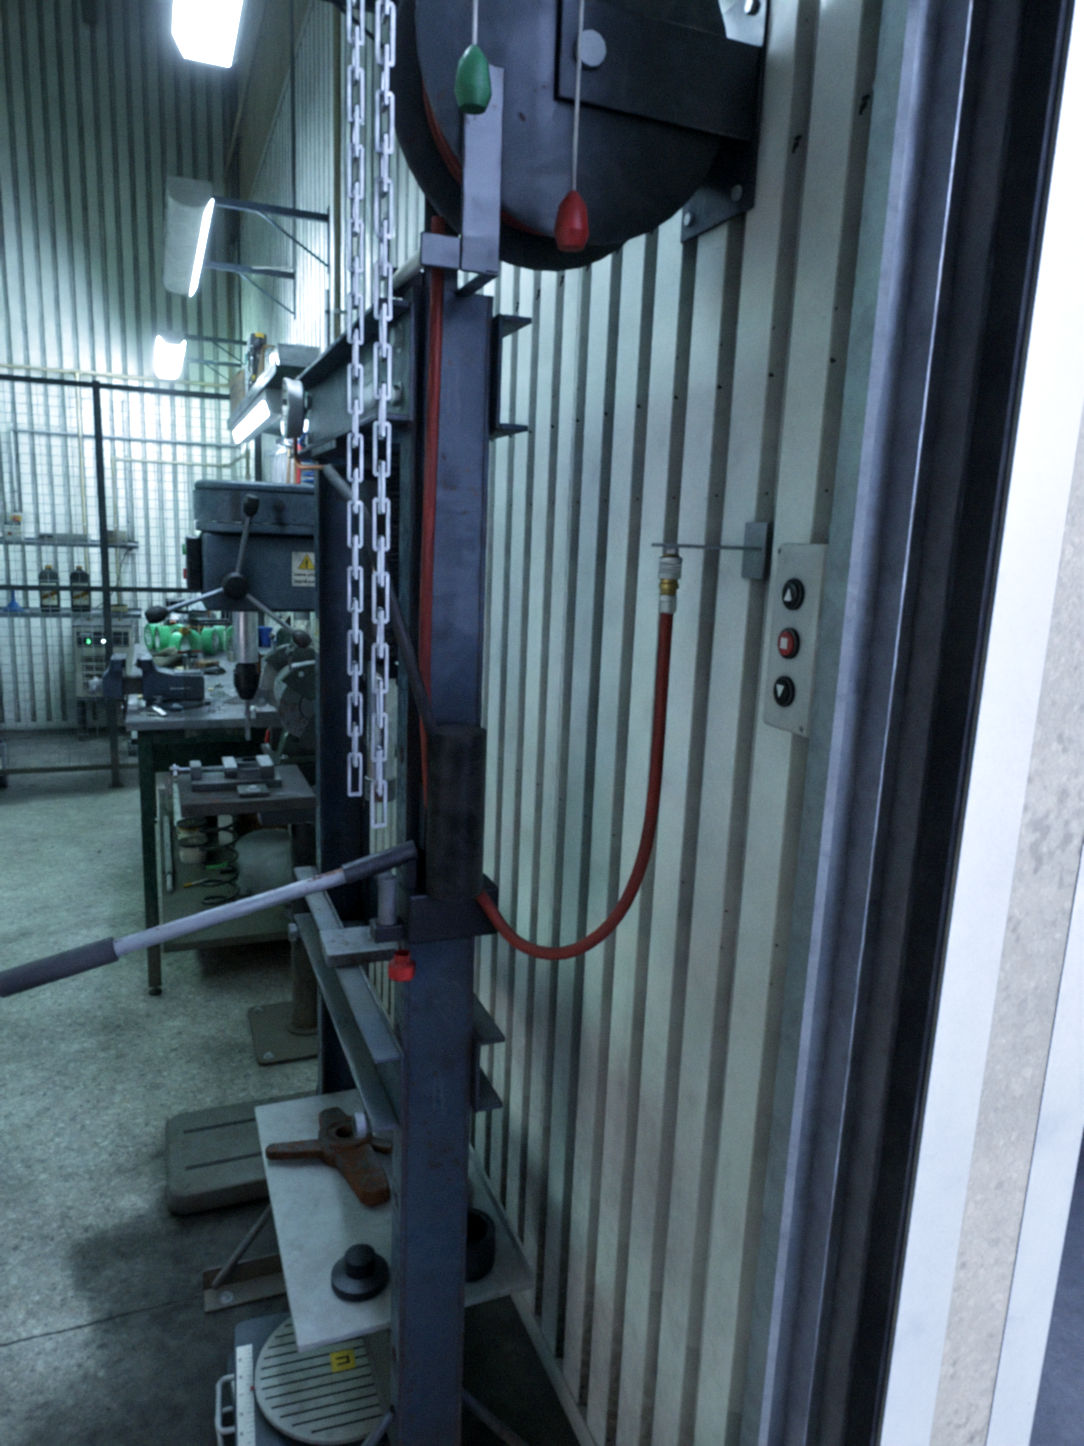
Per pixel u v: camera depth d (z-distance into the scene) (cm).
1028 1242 92.0
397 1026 120.1
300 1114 175.4
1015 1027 85.1
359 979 134.3
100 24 608.2
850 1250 92.7
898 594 77.2
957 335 76.4
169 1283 188.5
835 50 88.8
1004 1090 86.3
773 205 98.3
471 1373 171.1
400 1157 120.6
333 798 175.6
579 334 143.4
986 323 72.8
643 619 127.7
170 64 626.6
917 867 82.6
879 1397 89.0
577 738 149.3
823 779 78.7
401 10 96.6
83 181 622.9
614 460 133.9
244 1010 295.9
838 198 89.2
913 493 75.3
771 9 97.4
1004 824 79.3
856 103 87.0
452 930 110.1
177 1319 180.1
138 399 658.6
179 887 348.5
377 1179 153.6
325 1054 185.2
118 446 659.7
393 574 129.8
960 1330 90.9
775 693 90.8
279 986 312.3
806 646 87.3
